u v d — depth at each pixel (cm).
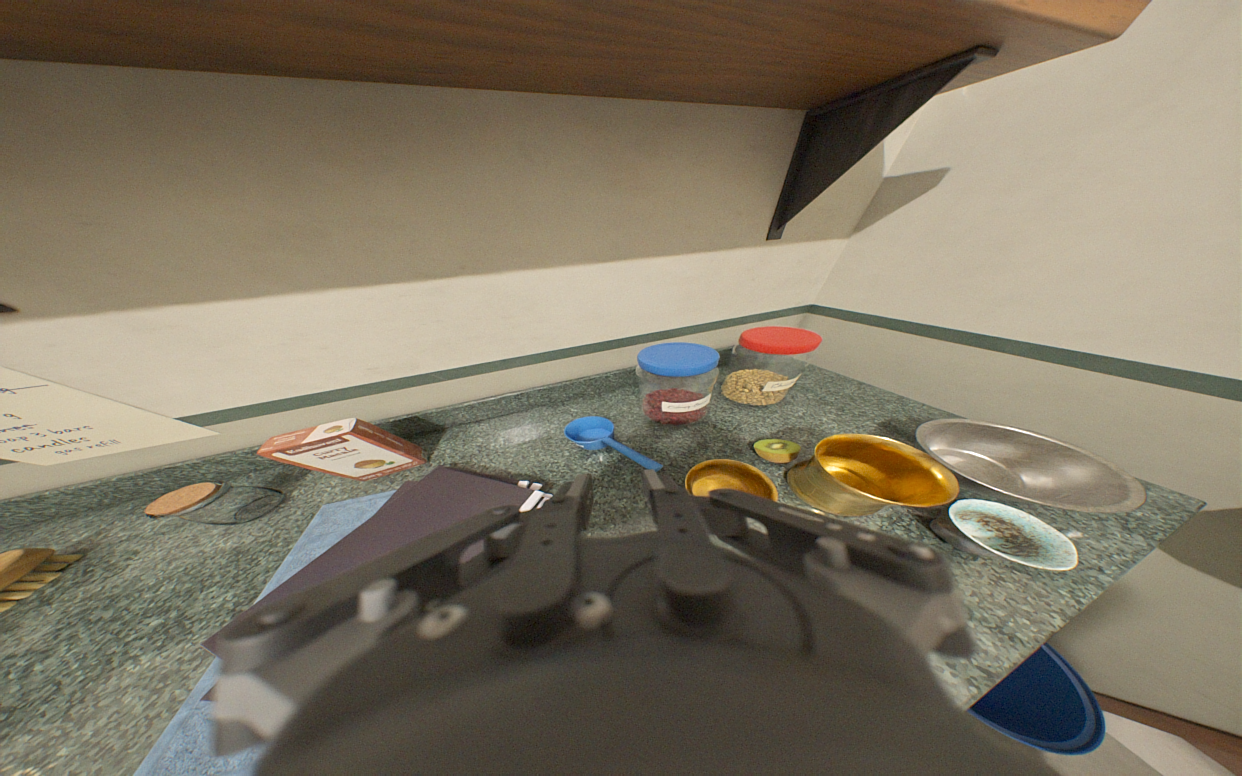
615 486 34.4
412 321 31.8
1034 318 33.6
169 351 26.3
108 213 18.9
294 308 26.9
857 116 26.0
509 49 15.9
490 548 8.5
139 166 17.8
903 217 38.4
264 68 16.0
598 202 28.5
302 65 16.0
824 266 48.6
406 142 20.9
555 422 47.0
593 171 26.2
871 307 47.8
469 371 40.5
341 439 30.6
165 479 36.4
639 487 34.1
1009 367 37.6
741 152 29.3
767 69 19.9
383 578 5.7
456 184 23.7
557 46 15.9
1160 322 27.2
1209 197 22.7
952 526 24.5
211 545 30.7
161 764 17.3
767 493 25.6
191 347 26.6
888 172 37.3
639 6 13.5
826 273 50.4
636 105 23.5
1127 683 45.8
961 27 16.7
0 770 17.7
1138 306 27.7
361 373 34.9
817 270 48.8
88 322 22.8
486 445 42.8
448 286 30.1
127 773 17.3
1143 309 27.5
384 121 19.7
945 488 22.8
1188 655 38.0
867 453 29.4
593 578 5.4
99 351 24.5
